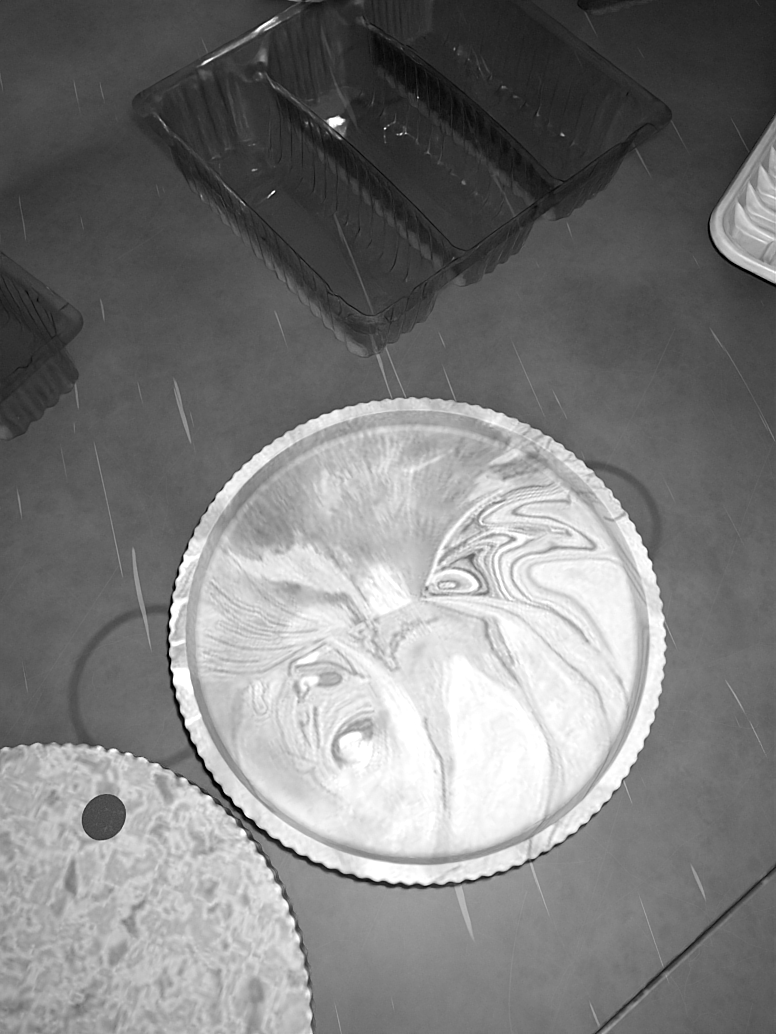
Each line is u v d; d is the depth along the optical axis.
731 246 0.397
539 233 0.422
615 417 0.382
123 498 0.364
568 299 0.407
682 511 0.365
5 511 0.361
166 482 0.367
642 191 0.433
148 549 0.355
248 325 0.398
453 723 0.322
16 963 0.279
